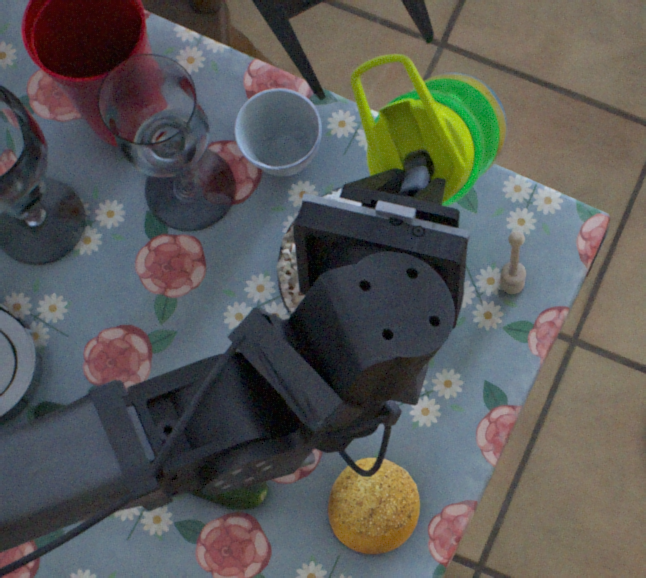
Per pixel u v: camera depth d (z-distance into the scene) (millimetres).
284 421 752
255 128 1145
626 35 2030
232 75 1188
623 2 2041
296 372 718
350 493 1079
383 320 698
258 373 743
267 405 732
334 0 2038
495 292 1150
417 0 914
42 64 1049
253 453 718
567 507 1884
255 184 1168
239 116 1121
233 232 1159
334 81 2010
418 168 900
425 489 1115
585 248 1159
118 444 698
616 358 1931
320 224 799
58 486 693
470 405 1130
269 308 1146
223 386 718
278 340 720
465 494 1115
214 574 1100
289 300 1069
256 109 1134
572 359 1928
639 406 1915
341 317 693
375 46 2022
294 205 1164
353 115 1182
